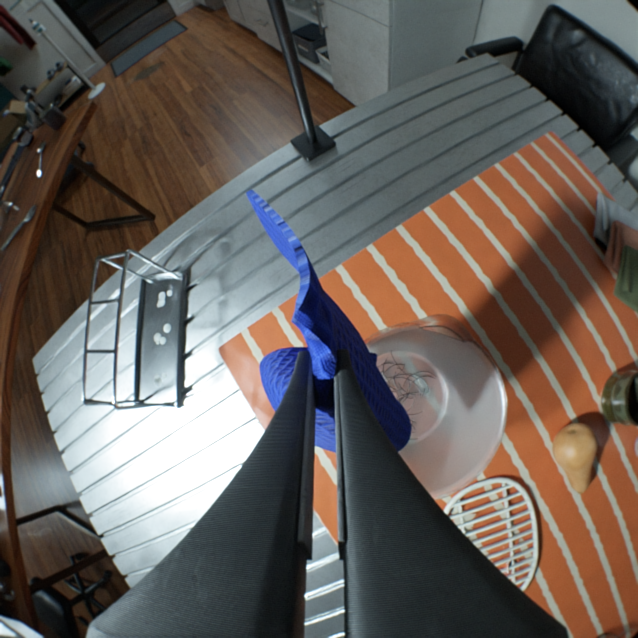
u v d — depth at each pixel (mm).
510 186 421
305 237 470
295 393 79
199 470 424
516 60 815
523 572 300
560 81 672
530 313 383
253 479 58
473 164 447
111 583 1270
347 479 57
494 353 384
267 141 1592
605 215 354
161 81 1951
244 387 435
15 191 908
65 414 487
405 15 756
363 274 435
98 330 503
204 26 2072
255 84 1722
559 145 417
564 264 384
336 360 83
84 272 1670
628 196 376
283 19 250
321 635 341
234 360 445
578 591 274
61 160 860
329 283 441
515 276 396
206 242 491
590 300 367
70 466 466
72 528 1377
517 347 379
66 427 482
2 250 833
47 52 1721
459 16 815
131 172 1758
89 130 2017
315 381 85
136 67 2117
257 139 1608
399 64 984
